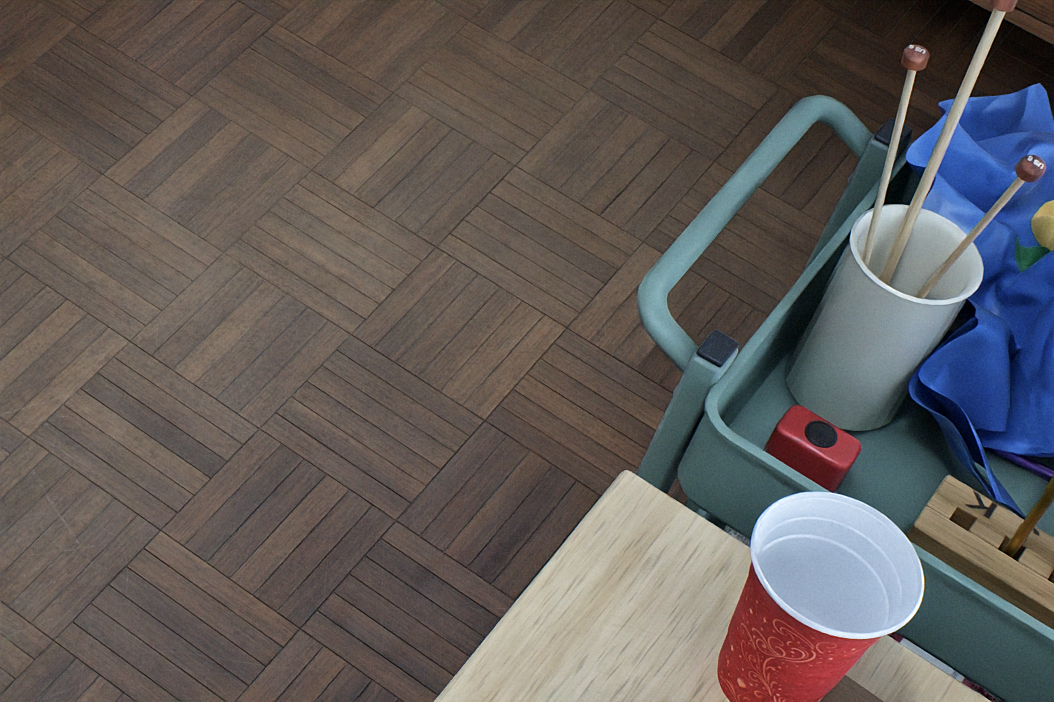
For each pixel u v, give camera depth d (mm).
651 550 1221
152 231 2327
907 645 1520
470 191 2400
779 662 1111
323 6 2563
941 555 1241
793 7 2629
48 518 2093
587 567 1210
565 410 2225
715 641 1187
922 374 1299
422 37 2544
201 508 2115
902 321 1266
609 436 2209
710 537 1229
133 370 2212
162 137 2412
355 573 2083
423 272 2323
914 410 1358
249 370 2223
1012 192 1150
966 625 1220
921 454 1337
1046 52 2617
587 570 1209
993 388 1309
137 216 2338
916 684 1181
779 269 2367
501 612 2070
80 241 2310
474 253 2345
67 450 2144
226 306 2272
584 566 1210
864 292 1270
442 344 2264
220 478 2138
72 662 2000
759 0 2632
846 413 1329
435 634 2049
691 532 1230
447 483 2157
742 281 2352
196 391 2201
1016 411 1323
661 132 2481
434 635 2048
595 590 1201
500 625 1183
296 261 2318
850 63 2577
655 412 2232
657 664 1176
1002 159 1378
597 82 2522
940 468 1332
